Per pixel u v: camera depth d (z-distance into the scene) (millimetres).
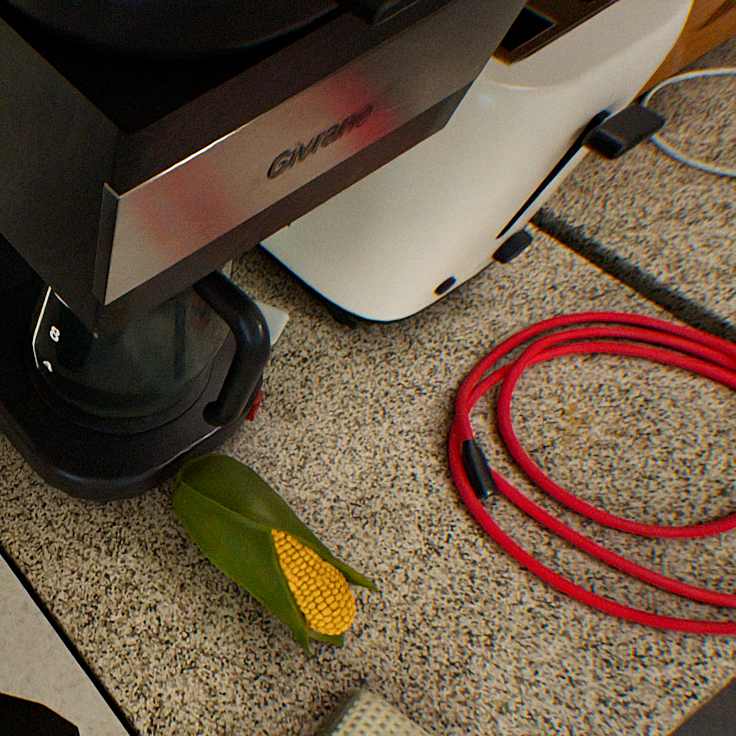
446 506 479
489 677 431
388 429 506
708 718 1277
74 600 456
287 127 236
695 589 444
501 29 277
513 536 469
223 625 447
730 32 637
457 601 451
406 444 500
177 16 185
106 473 450
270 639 442
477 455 477
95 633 446
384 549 467
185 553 468
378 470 492
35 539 475
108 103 196
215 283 347
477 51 279
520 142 392
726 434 498
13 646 444
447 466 492
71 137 214
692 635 440
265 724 420
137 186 210
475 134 394
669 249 568
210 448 483
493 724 419
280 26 194
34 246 279
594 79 381
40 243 273
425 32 244
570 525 471
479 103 385
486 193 420
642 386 516
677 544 465
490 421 507
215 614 450
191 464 451
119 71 202
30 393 478
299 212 296
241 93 207
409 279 484
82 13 192
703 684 428
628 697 425
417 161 421
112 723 422
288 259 542
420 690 428
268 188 261
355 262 494
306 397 520
